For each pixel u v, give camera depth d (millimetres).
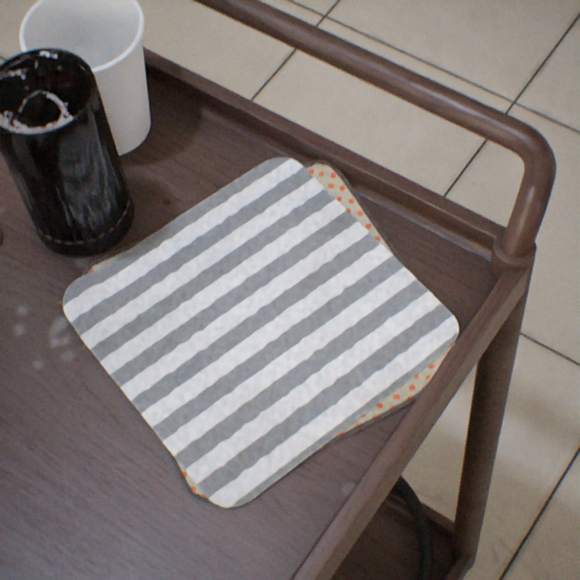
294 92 1902
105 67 829
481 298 839
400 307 837
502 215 1750
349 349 822
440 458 1557
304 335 830
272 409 802
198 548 758
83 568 756
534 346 1633
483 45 1925
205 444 793
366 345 823
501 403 1007
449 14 1966
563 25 1936
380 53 1932
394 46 1939
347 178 897
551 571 1469
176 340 835
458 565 1331
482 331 800
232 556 753
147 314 848
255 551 754
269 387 810
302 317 838
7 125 764
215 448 791
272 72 1928
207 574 748
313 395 805
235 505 769
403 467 785
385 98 1882
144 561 756
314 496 770
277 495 773
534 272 1695
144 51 955
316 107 1882
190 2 2023
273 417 799
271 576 745
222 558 753
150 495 779
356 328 831
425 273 853
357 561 1364
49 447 802
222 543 758
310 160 909
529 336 1643
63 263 880
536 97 1861
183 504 774
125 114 889
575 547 1483
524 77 1884
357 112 1871
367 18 1975
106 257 877
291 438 790
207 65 1946
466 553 1327
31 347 844
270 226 880
